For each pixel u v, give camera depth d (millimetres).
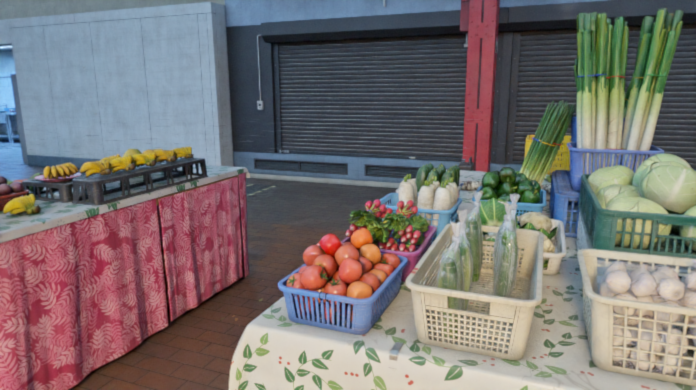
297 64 7757
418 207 1825
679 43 5857
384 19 6824
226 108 8183
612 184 1559
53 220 2301
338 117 7679
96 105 8918
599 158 1904
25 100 9580
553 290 1430
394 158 7470
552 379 996
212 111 8009
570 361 1061
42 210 2468
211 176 3393
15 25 9269
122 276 2706
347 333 1189
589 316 1077
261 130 8147
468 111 5839
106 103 8819
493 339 1065
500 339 1150
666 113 6053
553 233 1790
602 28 1807
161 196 2954
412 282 1136
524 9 6149
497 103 6733
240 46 7978
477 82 5735
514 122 6700
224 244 3575
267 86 7941
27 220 2280
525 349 1073
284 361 1201
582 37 1851
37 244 2240
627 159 1841
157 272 2949
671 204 1353
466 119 5866
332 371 1160
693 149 6018
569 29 6257
